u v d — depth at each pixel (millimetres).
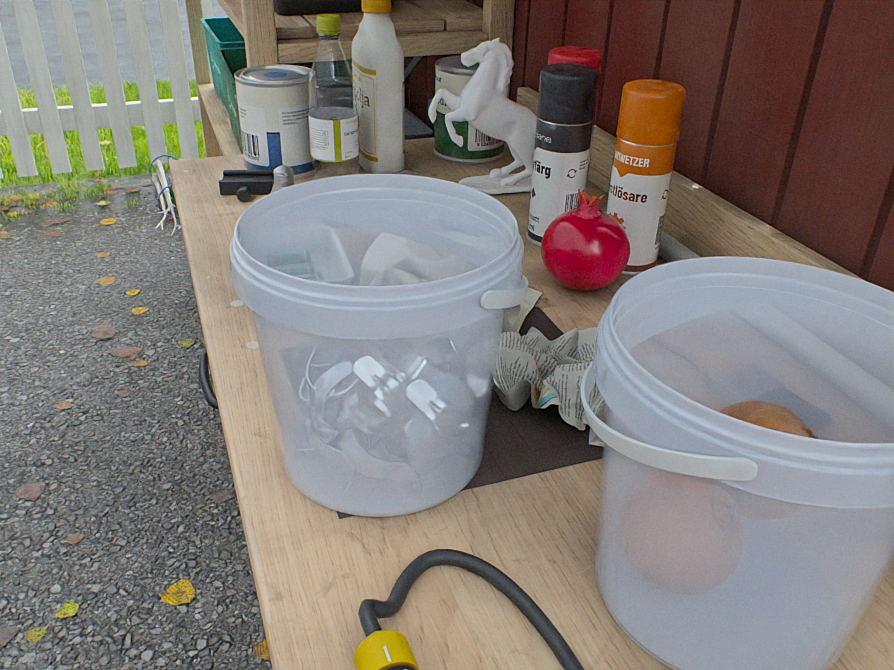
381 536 546
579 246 809
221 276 871
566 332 785
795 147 811
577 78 850
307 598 500
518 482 596
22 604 1472
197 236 958
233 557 1581
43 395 2029
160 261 2694
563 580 517
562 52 947
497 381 667
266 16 1201
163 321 2356
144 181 3319
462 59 1031
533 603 488
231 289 846
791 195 814
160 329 2317
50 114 3103
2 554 1574
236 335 767
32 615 1452
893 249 709
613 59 1080
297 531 549
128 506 1696
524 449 628
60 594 1494
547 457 620
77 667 1363
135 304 2439
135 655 1385
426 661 463
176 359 2184
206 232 969
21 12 2906
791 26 779
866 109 713
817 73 758
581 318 809
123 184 3293
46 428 1915
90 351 2209
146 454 1841
